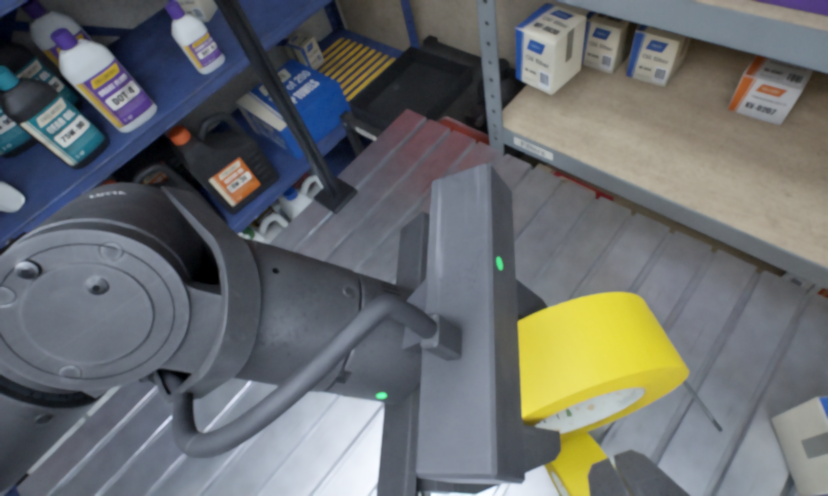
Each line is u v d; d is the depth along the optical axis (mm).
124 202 172
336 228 817
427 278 189
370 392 206
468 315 171
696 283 661
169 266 153
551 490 550
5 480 168
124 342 154
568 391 240
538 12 790
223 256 168
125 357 157
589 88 965
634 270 676
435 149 873
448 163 849
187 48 1078
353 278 206
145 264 150
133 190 189
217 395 691
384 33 1800
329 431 634
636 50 906
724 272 650
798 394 556
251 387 701
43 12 1025
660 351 256
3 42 1005
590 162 865
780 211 745
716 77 918
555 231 734
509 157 830
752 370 578
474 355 162
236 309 164
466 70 1386
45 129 943
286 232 833
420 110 1415
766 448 533
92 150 1030
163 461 653
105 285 146
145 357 159
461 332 167
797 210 741
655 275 666
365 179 869
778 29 498
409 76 1509
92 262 144
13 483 176
